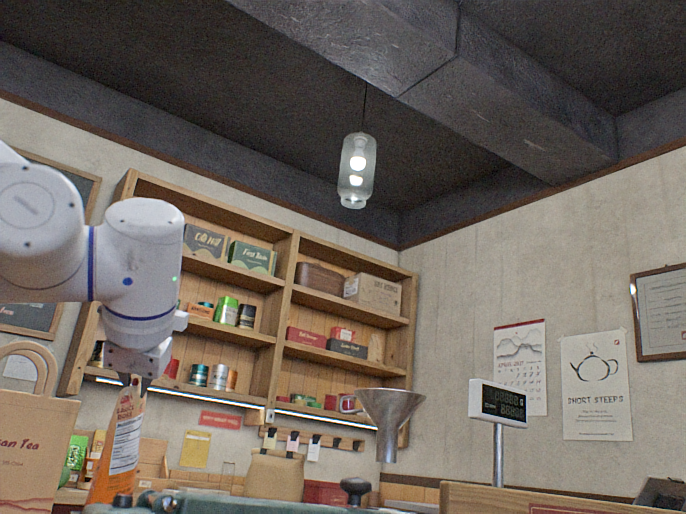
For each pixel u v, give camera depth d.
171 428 2.662
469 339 3.025
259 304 3.071
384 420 1.096
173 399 2.699
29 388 2.372
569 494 2.308
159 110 3.015
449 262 3.336
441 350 3.173
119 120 2.874
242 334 2.736
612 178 2.598
